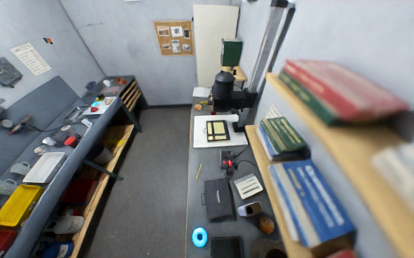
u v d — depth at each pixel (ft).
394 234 0.355
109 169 5.033
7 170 2.664
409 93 0.644
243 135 3.859
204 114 4.664
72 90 4.913
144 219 4.455
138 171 5.814
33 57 3.409
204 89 5.936
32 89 3.450
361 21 0.875
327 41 1.221
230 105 2.977
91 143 3.886
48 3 3.648
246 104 3.052
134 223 4.340
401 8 0.606
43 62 3.741
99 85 6.225
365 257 0.851
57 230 2.903
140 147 6.808
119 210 4.608
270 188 1.410
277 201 1.309
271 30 1.831
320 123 0.773
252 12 2.999
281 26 1.961
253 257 1.806
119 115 6.715
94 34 5.244
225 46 3.868
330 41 1.188
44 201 2.372
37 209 2.200
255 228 2.255
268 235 2.172
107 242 3.857
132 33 5.455
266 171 1.562
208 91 5.850
